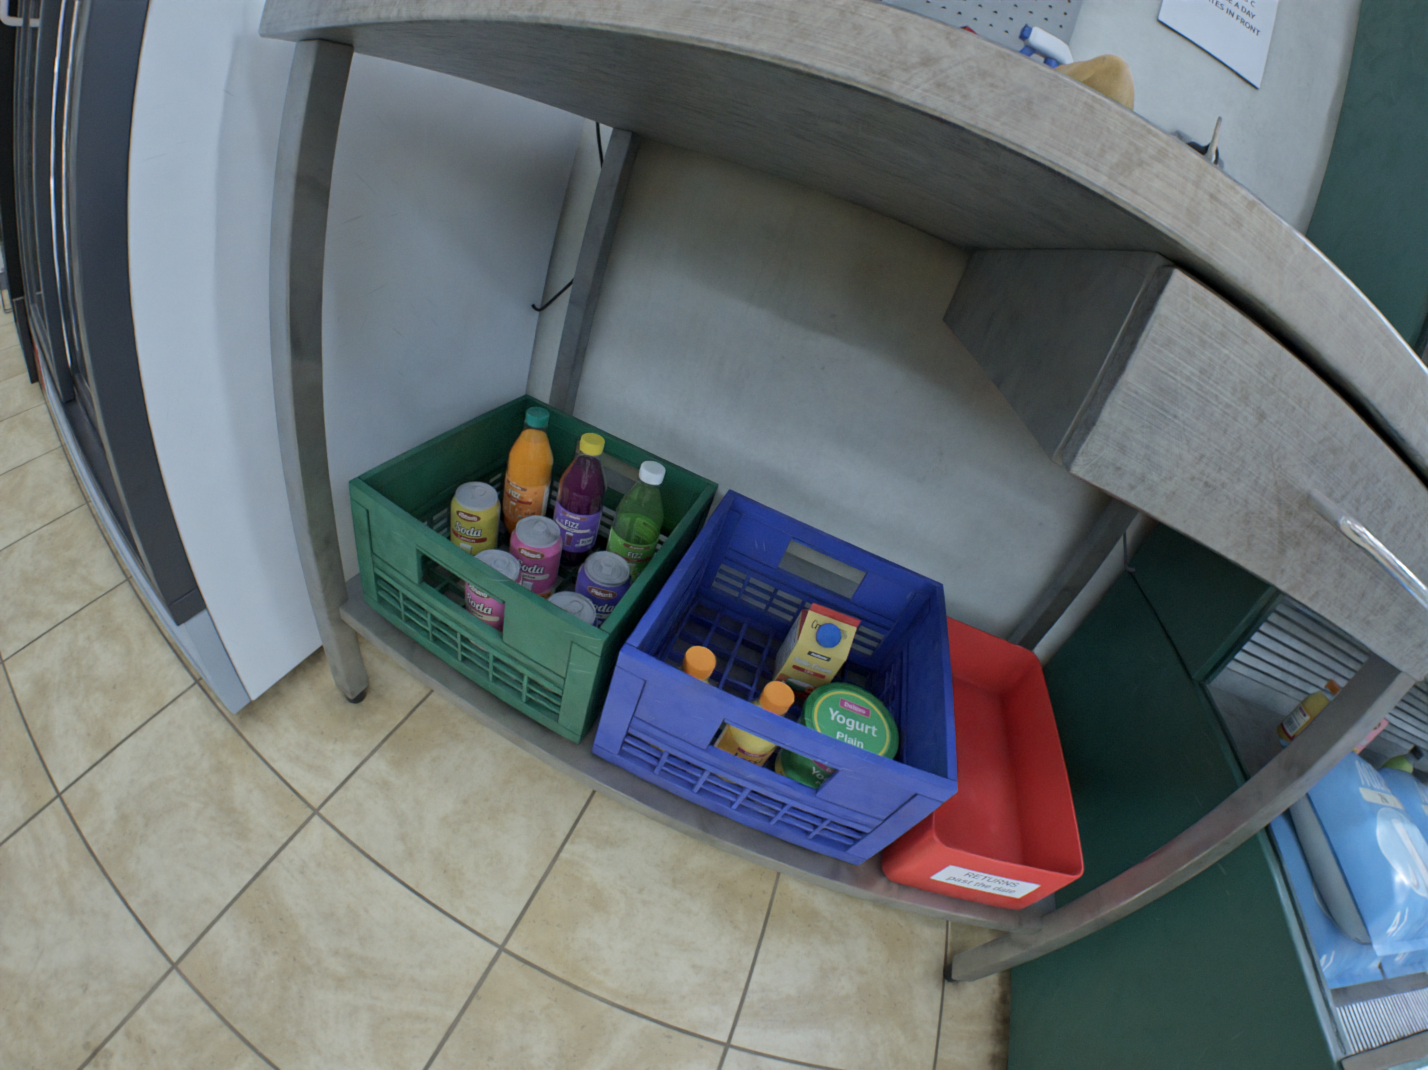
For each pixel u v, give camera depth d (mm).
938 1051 388
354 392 569
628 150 748
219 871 314
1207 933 262
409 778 563
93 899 170
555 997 387
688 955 483
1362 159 342
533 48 239
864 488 932
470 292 713
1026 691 710
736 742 482
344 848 437
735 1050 377
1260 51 428
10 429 514
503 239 729
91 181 171
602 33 182
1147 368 178
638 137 755
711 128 428
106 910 174
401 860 462
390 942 366
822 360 870
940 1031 417
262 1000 220
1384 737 546
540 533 600
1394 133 270
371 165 446
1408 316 280
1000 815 558
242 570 461
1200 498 186
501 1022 336
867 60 159
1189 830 316
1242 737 553
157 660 473
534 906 483
